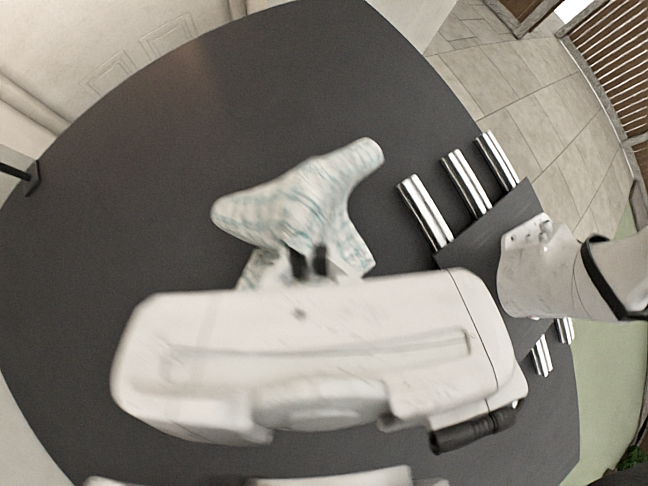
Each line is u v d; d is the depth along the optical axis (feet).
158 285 1.122
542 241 1.038
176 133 1.175
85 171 1.086
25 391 0.885
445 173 1.350
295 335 0.358
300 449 1.153
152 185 1.145
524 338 1.236
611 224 5.455
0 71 0.754
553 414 1.399
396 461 1.212
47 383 0.943
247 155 1.217
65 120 2.025
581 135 5.472
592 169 5.428
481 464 1.284
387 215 1.287
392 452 1.212
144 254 1.121
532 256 1.021
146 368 0.297
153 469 1.017
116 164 1.119
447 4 2.921
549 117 5.213
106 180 1.106
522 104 5.050
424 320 0.368
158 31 1.988
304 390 0.254
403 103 1.348
